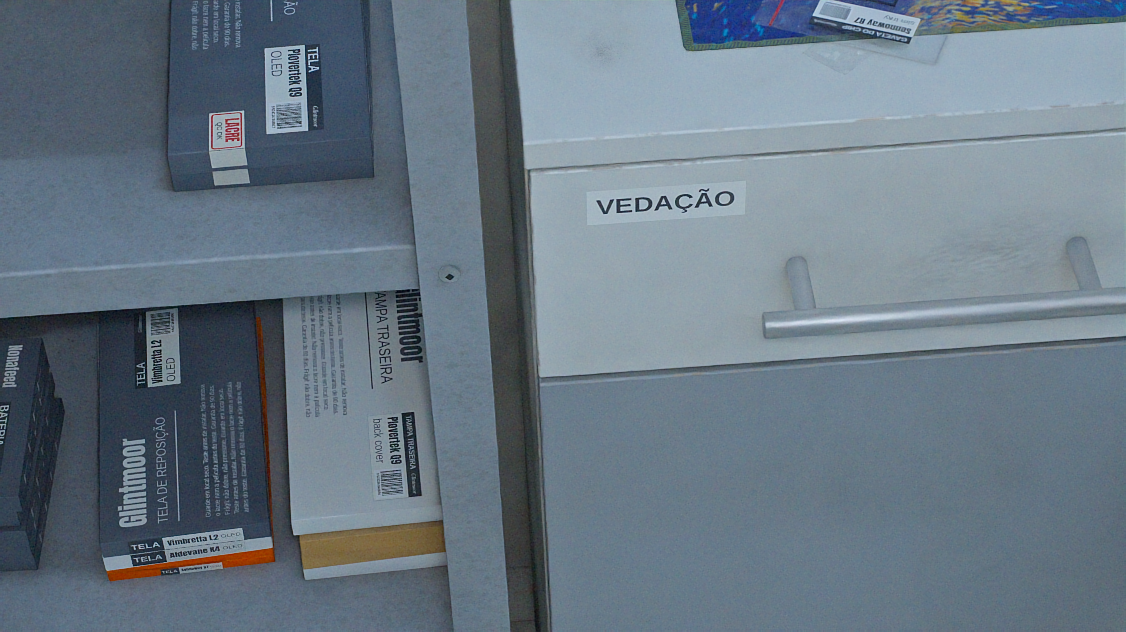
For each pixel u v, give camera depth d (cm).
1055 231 106.1
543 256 105.0
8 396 131.1
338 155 106.5
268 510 128.2
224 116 107.2
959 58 103.2
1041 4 105.6
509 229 158.7
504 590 121.8
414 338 135.2
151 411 133.5
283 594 128.9
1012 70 102.6
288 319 136.6
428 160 100.5
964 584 124.2
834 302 108.4
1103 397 114.3
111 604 128.8
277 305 144.8
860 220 104.8
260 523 127.5
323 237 105.2
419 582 129.2
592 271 105.9
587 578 121.6
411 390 132.3
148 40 115.5
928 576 123.5
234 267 104.8
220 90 108.6
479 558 119.8
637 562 120.9
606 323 108.3
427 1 94.4
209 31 111.7
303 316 136.7
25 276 104.3
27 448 128.7
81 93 112.8
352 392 132.3
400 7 94.6
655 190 102.5
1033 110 100.8
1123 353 112.2
